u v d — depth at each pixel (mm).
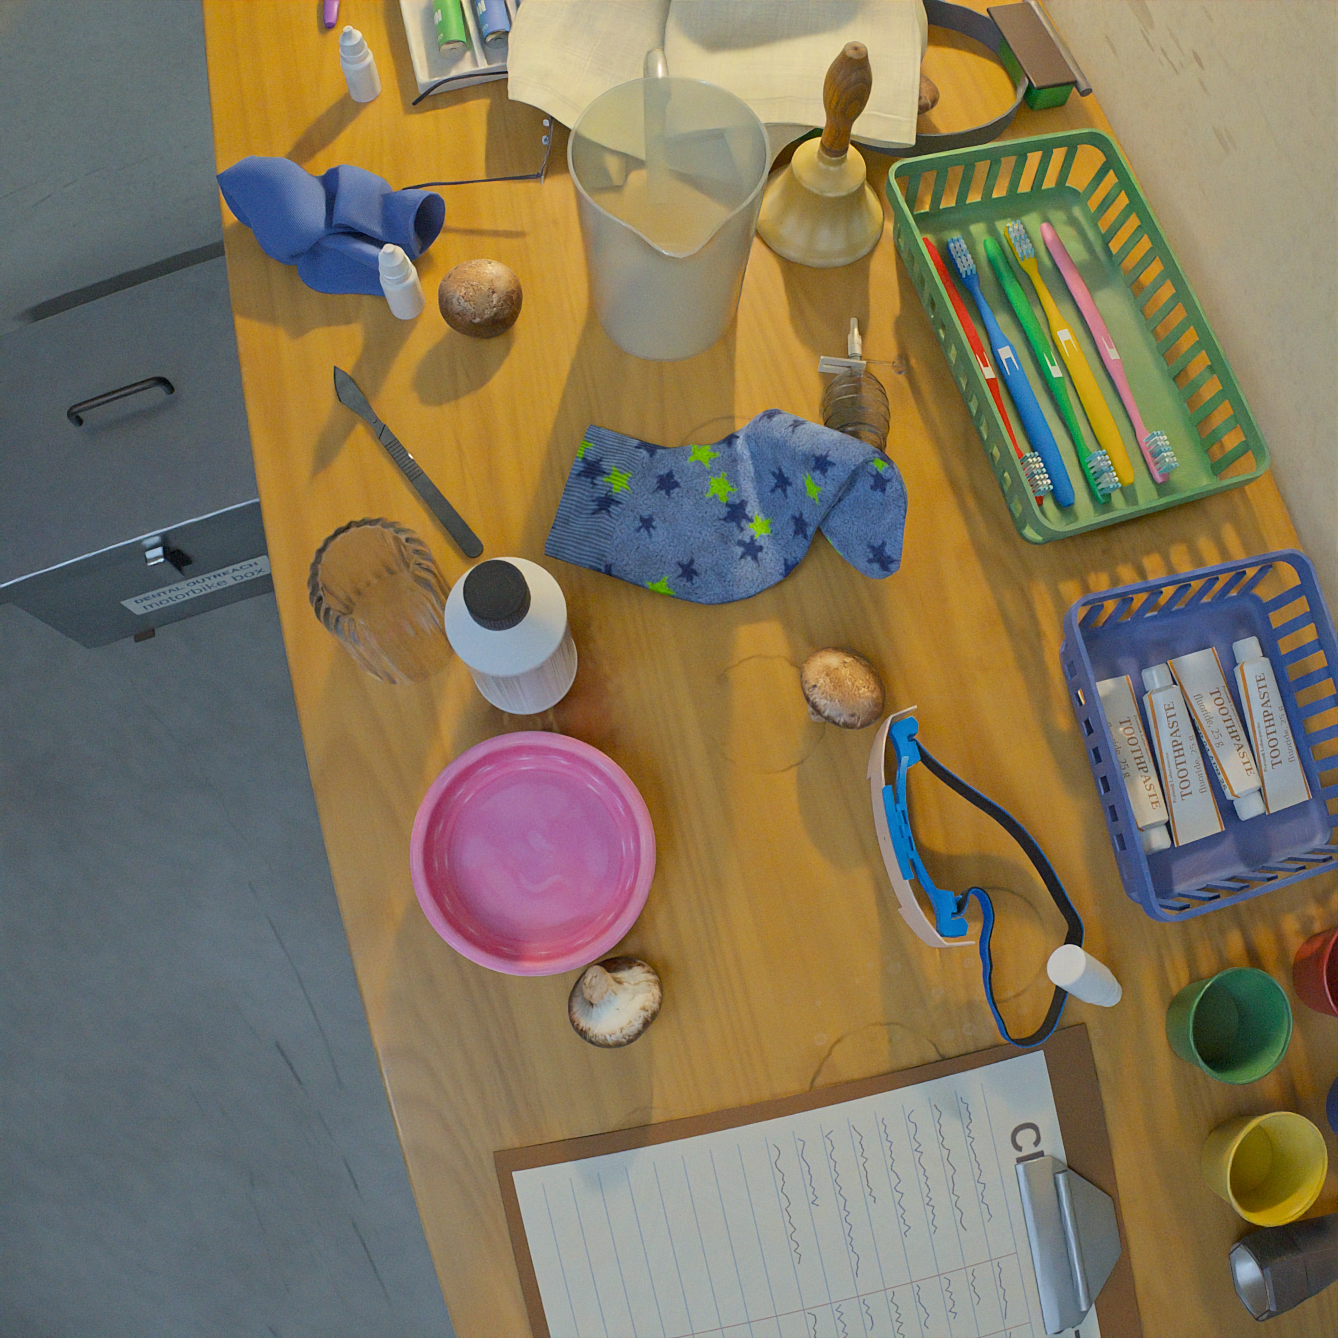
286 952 1450
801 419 650
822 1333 570
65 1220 1350
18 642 1533
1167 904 601
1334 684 618
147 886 1462
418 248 707
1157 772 648
